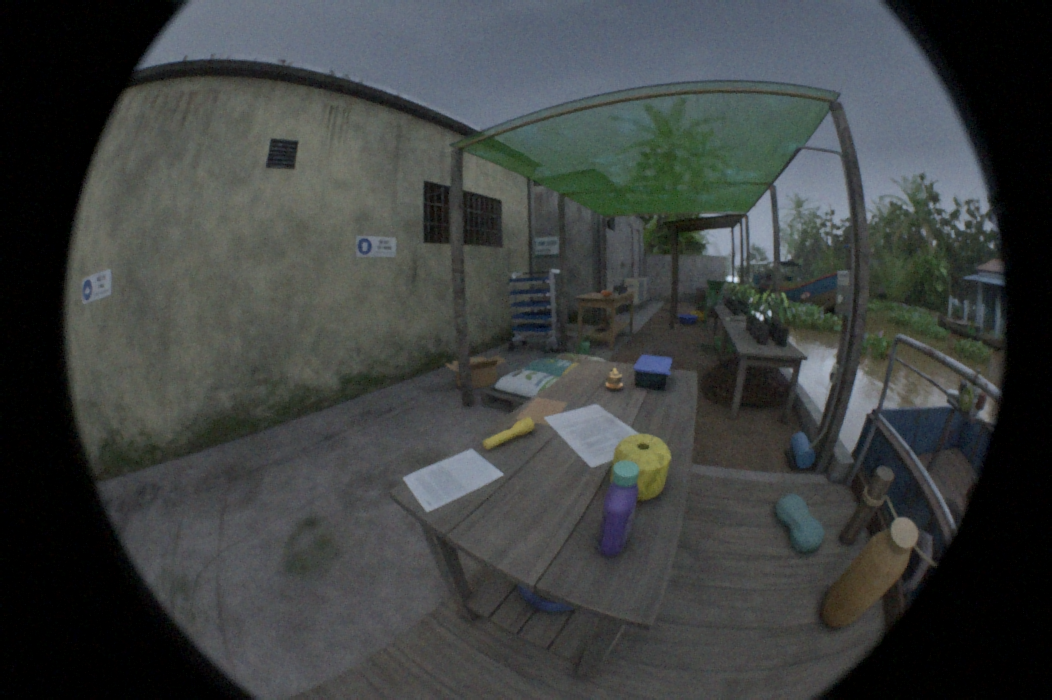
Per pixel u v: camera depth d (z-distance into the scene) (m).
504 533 0.447
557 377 2.542
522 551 0.404
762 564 0.665
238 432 1.442
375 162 2.504
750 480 1.226
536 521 0.479
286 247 1.859
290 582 0.554
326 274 2.242
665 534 0.408
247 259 1.547
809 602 0.341
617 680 0.366
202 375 1.195
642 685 0.322
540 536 0.439
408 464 1.625
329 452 1.610
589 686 0.359
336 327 2.374
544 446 0.749
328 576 0.681
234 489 0.917
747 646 0.319
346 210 2.331
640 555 0.371
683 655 0.400
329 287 2.283
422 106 2.663
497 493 0.562
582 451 0.716
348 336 2.493
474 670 0.426
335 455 1.591
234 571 0.411
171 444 0.790
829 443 1.012
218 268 1.314
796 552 0.628
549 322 6.697
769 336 2.222
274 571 0.562
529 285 5.352
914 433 0.604
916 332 3.156
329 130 1.959
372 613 0.580
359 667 0.310
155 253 0.729
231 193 1.294
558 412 0.949
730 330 2.571
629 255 8.557
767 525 0.867
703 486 1.292
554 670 0.439
